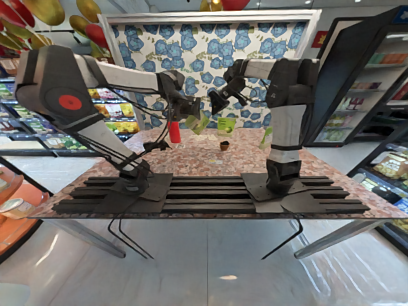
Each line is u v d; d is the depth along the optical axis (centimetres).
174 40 78.2
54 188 141.4
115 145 30.4
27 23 101.7
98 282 73.5
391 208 41.7
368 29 134.9
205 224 103.2
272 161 39.1
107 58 120.1
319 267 78.4
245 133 106.4
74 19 142.8
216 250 87.0
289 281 73.0
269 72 34.1
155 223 104.4
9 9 93.2
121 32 76.0
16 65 130.3
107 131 27.8
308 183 49.1
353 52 148.5
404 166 83.8
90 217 40.3
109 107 150.6
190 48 80.6
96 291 70.3
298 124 33.3
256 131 110.5
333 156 196.6
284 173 36.8
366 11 374.8
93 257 84.2
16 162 190.7
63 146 197.9
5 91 141.4
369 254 84.1
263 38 77.3
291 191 42.5
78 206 39.7
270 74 32.8
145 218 40.5
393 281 72.6
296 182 46.4
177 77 43.0
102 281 73.8
